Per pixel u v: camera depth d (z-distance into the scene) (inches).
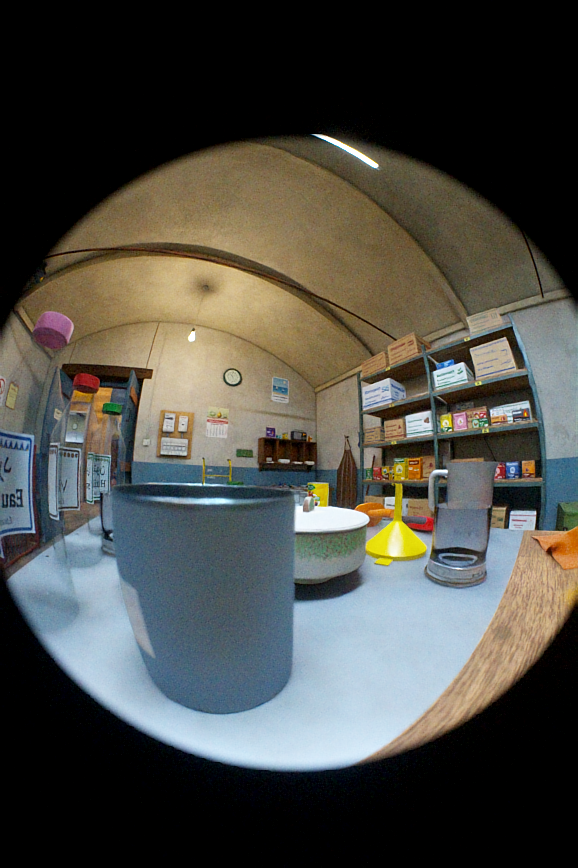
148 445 96.33
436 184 20.91
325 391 142.85
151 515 2.55
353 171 26.55
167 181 23.09
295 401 142.94
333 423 134.18
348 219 45.65
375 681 3.25
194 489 6.17
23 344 37.23
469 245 35.67
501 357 42.01
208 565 2.66
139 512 2.56
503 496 51.58
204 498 6.28
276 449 126.50
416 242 44.07
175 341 105.53
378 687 3.02
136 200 25.00
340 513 9.98
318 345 115.56
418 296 64.98
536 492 41.21
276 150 18.99
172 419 101.27
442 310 64.14
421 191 26.12
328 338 107.92
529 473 36.24
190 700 2.17
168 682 2.25
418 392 84.29
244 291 87.34
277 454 125.08
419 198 29.03
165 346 102.59
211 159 19.83
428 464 71.15
